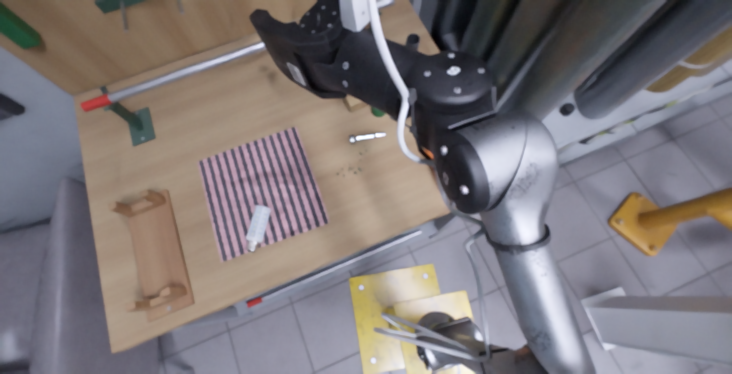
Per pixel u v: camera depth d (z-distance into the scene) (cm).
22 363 106.0
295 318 152.6
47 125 100.8
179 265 75.7
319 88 39.2
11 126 96.2
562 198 166.9
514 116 25.0
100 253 78.3
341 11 32.3
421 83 27.5
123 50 86.4
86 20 76.3
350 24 33.1
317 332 150.4
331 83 35.5
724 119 178.2
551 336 24.7
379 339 147.6
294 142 86.0
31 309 109.1
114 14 77.5
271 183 82.6
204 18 87.2
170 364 148.0
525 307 25.4
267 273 75.8
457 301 77.1
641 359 143.3
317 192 81.5
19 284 111.8
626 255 157.2
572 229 161.8
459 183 24.4
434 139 27.4
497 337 147.6
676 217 139.5
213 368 147.0
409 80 28.5
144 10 79.4
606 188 167.9
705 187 166.6
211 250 77.8
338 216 79.5
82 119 90.2
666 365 142.3
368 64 31.1
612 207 164.8
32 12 70.7
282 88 91.5
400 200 80.3
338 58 32.8
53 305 88.0
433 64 28.3
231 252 77.4
